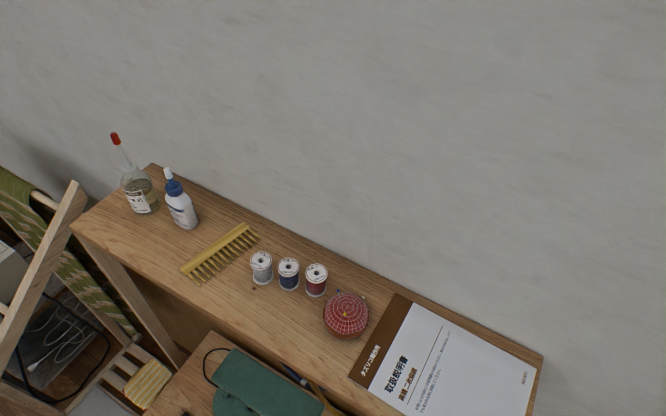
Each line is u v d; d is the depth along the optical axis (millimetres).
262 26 405
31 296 792
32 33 654
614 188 331
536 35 285
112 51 572
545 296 458
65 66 673
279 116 483
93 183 1012
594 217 359
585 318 449
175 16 459
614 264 381
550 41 283
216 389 1224
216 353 1295
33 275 778
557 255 409
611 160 317
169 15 463
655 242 345
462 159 389
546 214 382
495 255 455
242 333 537
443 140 386
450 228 463
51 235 781
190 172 701
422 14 316
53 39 633
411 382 499
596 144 315
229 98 509
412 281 576
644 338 424
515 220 406
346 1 341
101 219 652
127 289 1044
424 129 389
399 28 333
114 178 912
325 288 581
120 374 2008
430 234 487
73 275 1175
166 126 636
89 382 1978
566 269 415
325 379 500
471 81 332
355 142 448
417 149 409
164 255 611
